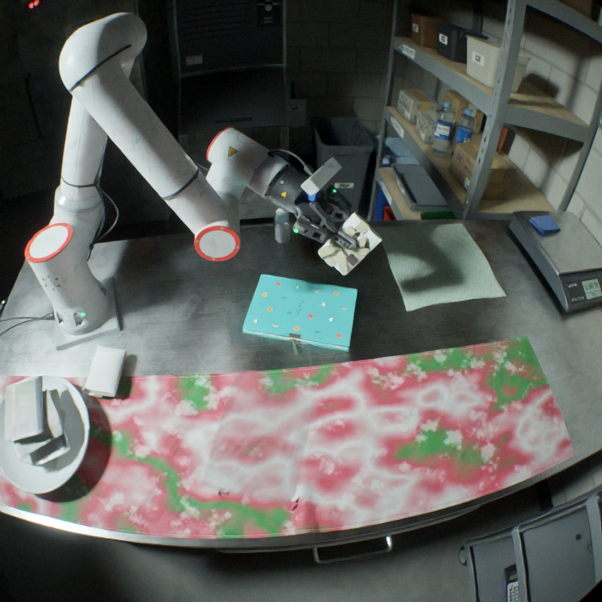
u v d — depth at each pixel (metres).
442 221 1.034
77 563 1.028
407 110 1.552
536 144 1.227
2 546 0.961
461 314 0.810
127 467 0.569
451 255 0.938
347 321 0.776
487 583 0.911
